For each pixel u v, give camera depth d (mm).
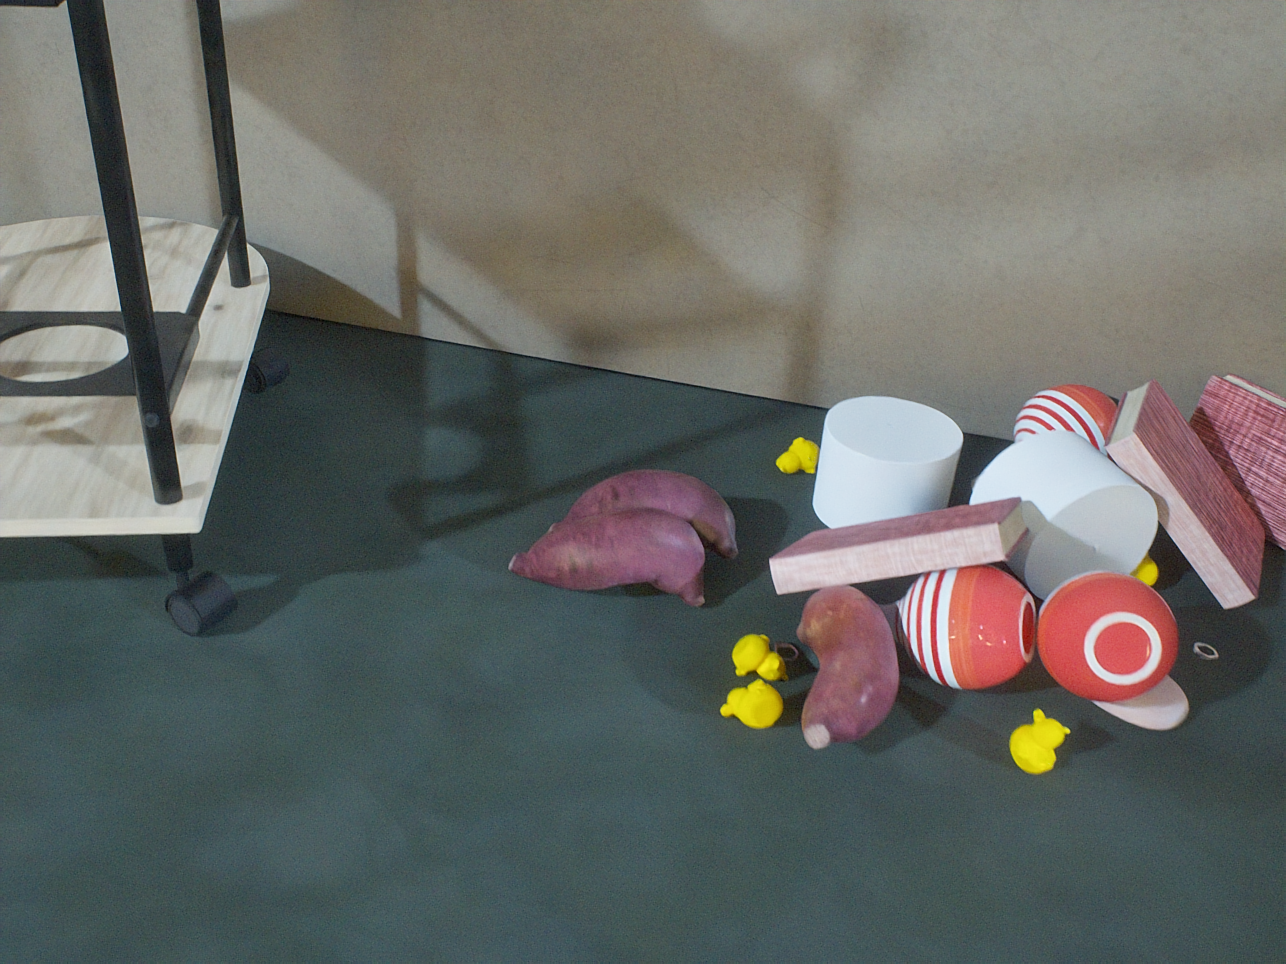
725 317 1419
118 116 833
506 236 1439
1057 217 1264
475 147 1392
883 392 1416
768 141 1302
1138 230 1250
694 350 1452
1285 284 1240
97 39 801
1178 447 1172
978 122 1237
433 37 1339
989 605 981
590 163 1366
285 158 1462
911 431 1221
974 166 1260
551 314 1477
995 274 1312
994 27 1188
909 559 1014
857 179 1298
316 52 1383
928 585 1011
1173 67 1166
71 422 1095
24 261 1377
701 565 1112
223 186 1288
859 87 1250
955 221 1294
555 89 1333
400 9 1333
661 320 1443
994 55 1201
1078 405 1279
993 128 1236
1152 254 1259
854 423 1230
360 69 1380
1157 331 1298
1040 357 1346
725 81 1281
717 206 1353
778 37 1245
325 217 1490
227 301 1320
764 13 1237
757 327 1415
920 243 1316
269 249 1534
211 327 1266
